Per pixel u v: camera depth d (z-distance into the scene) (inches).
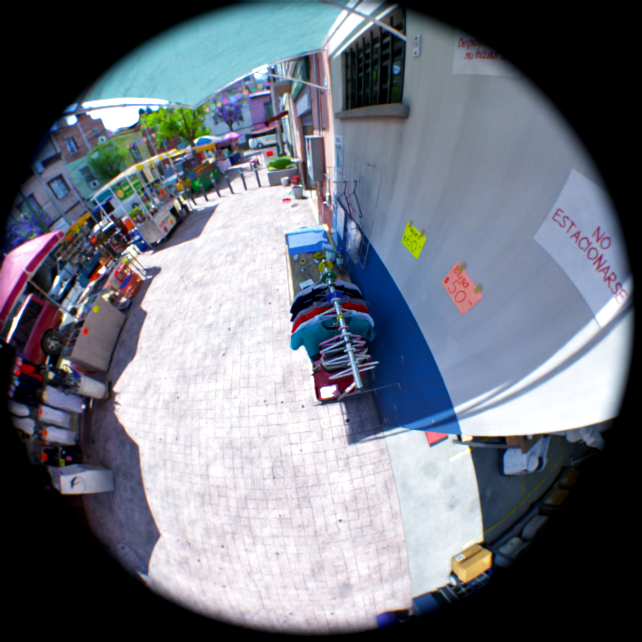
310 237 72.35
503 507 24.43
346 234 63.25
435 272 22.38
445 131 11.65
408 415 35.74
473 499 32.40
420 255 24.98
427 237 22.27
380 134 23.69
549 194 4.84
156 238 144.94
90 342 61.82
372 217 38.68
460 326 19.10
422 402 29.68
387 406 49.10
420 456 47.81
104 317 75.29
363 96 23.00
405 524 33.80
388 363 45.22
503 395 12.33
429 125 13.18
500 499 27.49
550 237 6.10
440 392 24.10
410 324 31.81
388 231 33.12
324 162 68.69
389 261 35.70
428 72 7.52
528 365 9.59
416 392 31.86
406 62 8.53
